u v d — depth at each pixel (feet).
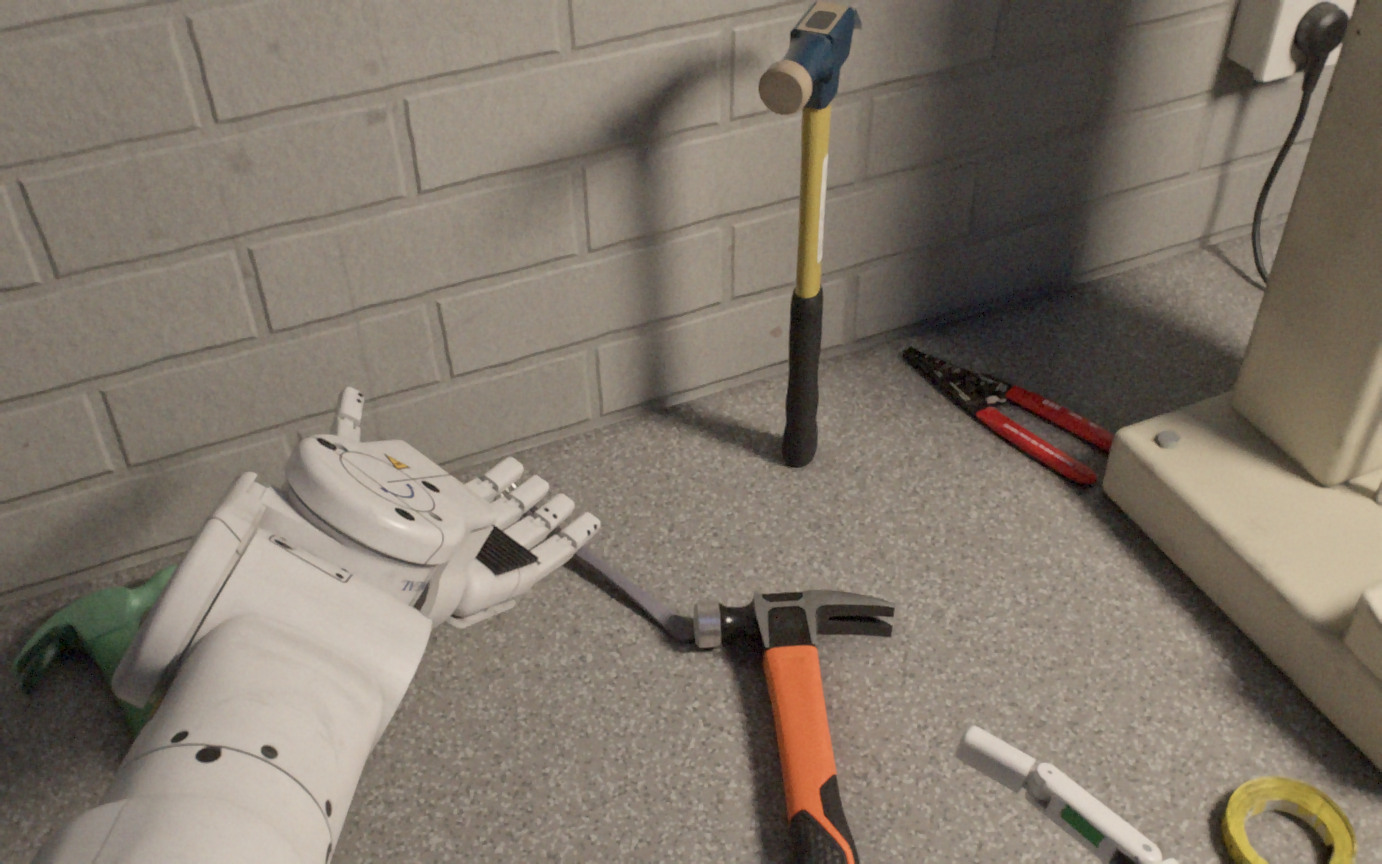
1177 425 3.181
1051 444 3.434
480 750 2.771
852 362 3.687
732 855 2.588
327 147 2.762
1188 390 3.584
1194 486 3.030
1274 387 3.057
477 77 2.806
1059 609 3.031
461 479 3.365
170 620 1.621
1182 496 3.021
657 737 2.790
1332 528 2.929
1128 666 2.911
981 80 3.363
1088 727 2.796
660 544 3.193
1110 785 2.693
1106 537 3.193
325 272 2.931
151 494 3.086
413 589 1.988
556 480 3.358
